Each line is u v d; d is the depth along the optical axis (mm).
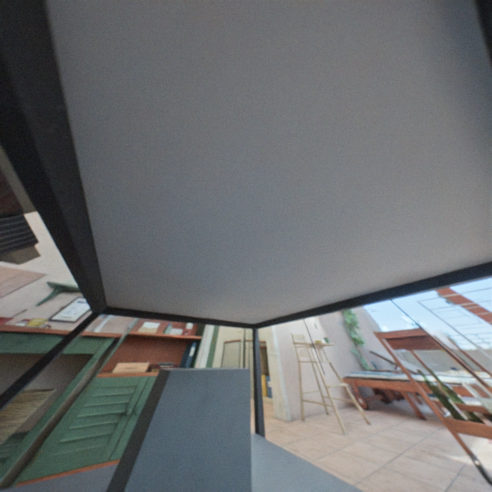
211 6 118
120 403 874
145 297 668
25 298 1162
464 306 1368
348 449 965
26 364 936
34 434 595
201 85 152
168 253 392
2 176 252
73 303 1280
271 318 996
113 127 180
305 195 253
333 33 128
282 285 557
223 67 143
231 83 151
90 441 742
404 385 1634
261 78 148
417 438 1104
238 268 455
